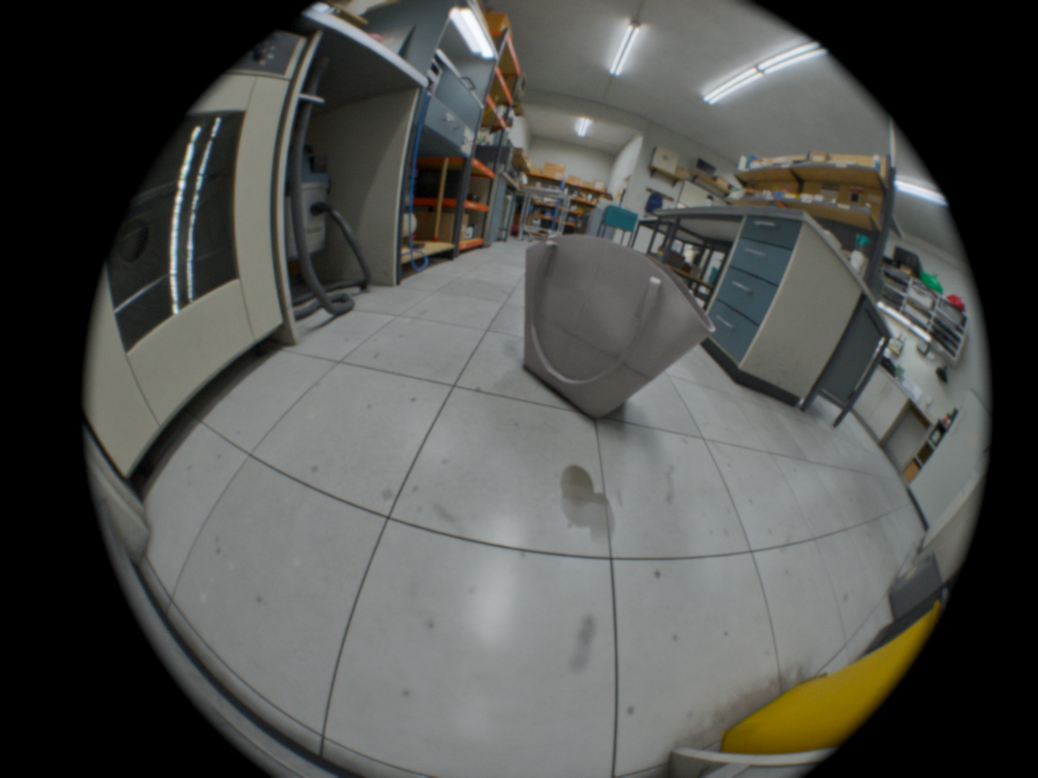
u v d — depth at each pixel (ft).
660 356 1.312
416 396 1.545
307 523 0.773
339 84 0.816
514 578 0.873
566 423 1.651
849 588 0.726
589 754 0.336
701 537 1.138
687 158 9.449
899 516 1.391
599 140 13.658
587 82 6.165
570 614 0.791
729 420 2.191
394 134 1.800
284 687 0.238
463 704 0.460
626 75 4.842
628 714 0.467
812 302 2.108
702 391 2.533
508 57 2.708
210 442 0.764
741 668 0.549
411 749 0.265
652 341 1.305
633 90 5.882
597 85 6.254
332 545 0.754
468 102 2.818
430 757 0.259
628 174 11.630
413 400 1.511
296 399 1.252
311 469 0.965
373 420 1.311
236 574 0.444
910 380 3.016
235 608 0.341
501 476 1.241
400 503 0.999
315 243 2.163
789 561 1.008
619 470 1.427
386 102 1.456
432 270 4.116
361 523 0.872
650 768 0.247
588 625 0.762
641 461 1.518
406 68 0.962
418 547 0.876
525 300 1.906
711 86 3.421
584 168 17.255
